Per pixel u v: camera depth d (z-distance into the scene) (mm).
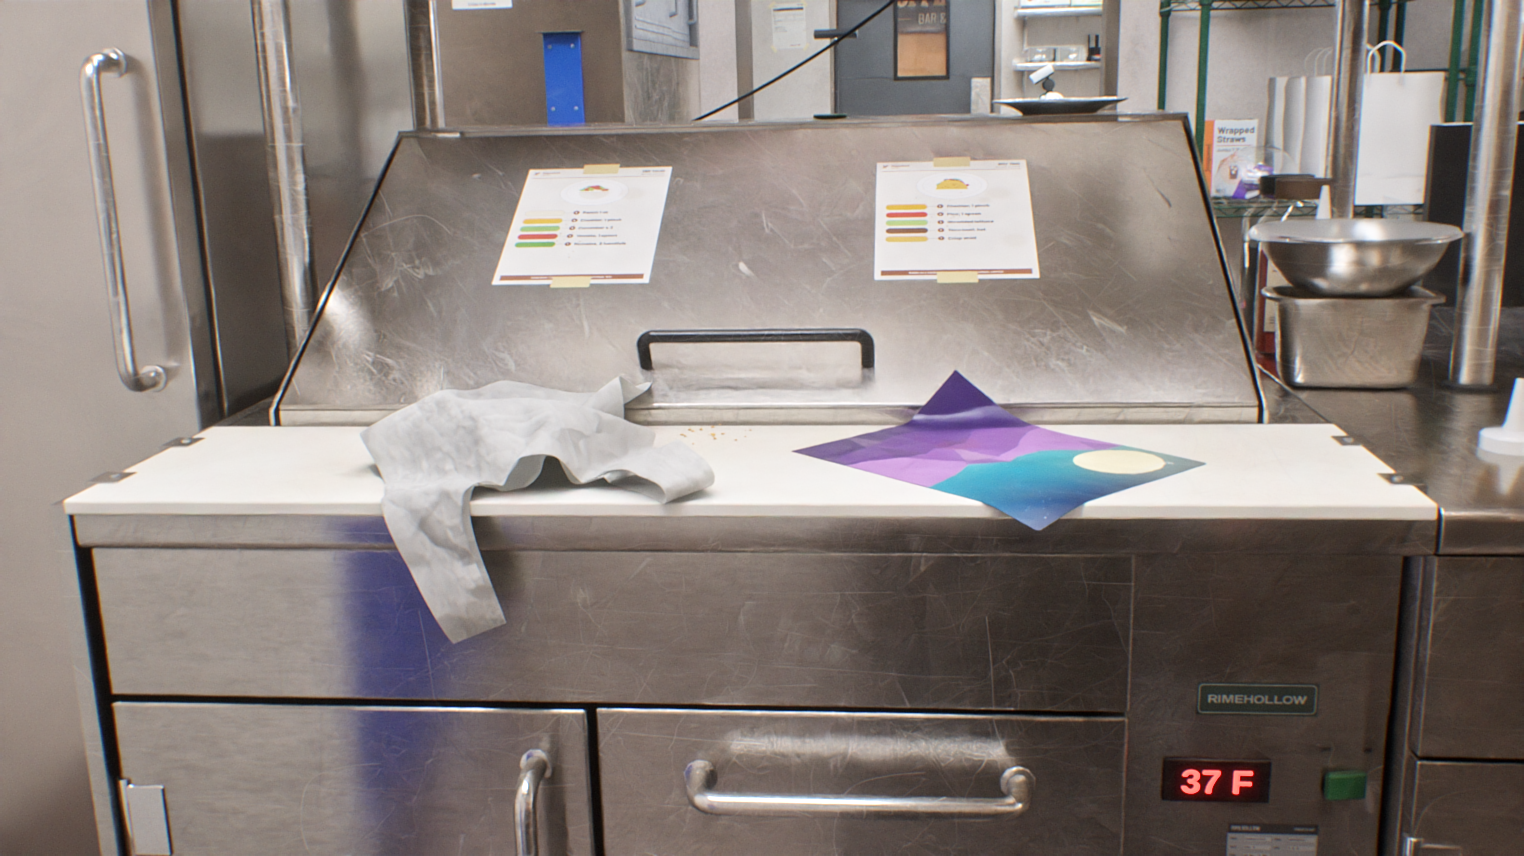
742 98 2107
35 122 1432
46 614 1563
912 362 1384
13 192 1451
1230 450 1215
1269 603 1173
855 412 1351
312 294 1582
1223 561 1168
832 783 1196
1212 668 1191
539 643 1189
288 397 1411
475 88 3082
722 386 1378
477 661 1199
